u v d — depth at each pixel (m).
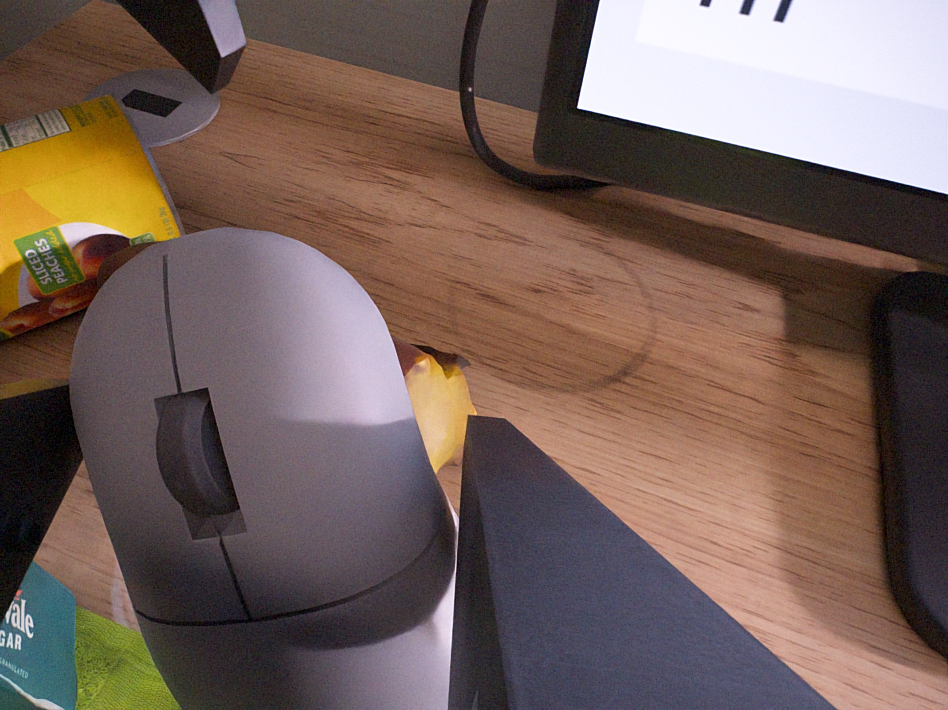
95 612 0.225
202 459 0.094
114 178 0.255
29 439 0.101
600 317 0.315
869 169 0.172
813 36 0.155
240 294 0.097
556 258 0.336
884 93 0.159
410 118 0.398
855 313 0.326
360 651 0.102
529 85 0.463
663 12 0.160
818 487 0.268
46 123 0.256
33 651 0.183
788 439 0.281
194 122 0.381
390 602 0.101
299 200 0.350
